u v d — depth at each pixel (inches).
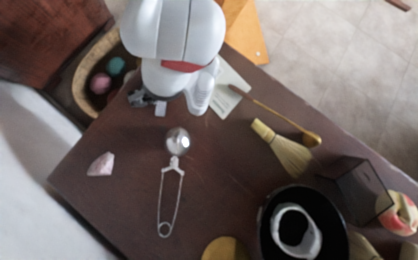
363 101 54.67
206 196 20.94
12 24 30.30
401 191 22.50
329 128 23.80
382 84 56.44
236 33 56.84
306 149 21.92
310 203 20.42
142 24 10.21
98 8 45.42
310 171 22.35
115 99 22.88
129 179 20.84
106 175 20.78
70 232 18.16
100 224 19.62
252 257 19.82
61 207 20.05
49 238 16.12
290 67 55.77
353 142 23.56
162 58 11.12
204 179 21.36
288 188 19.78
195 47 10.55
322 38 58.97
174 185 21.00
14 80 37.33
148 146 21.82
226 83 24.28
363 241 20.91
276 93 24.47
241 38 56.53
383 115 54.03
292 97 24.48
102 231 19.49
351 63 57.48
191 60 11.06
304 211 19.46
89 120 48.27
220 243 19.66
